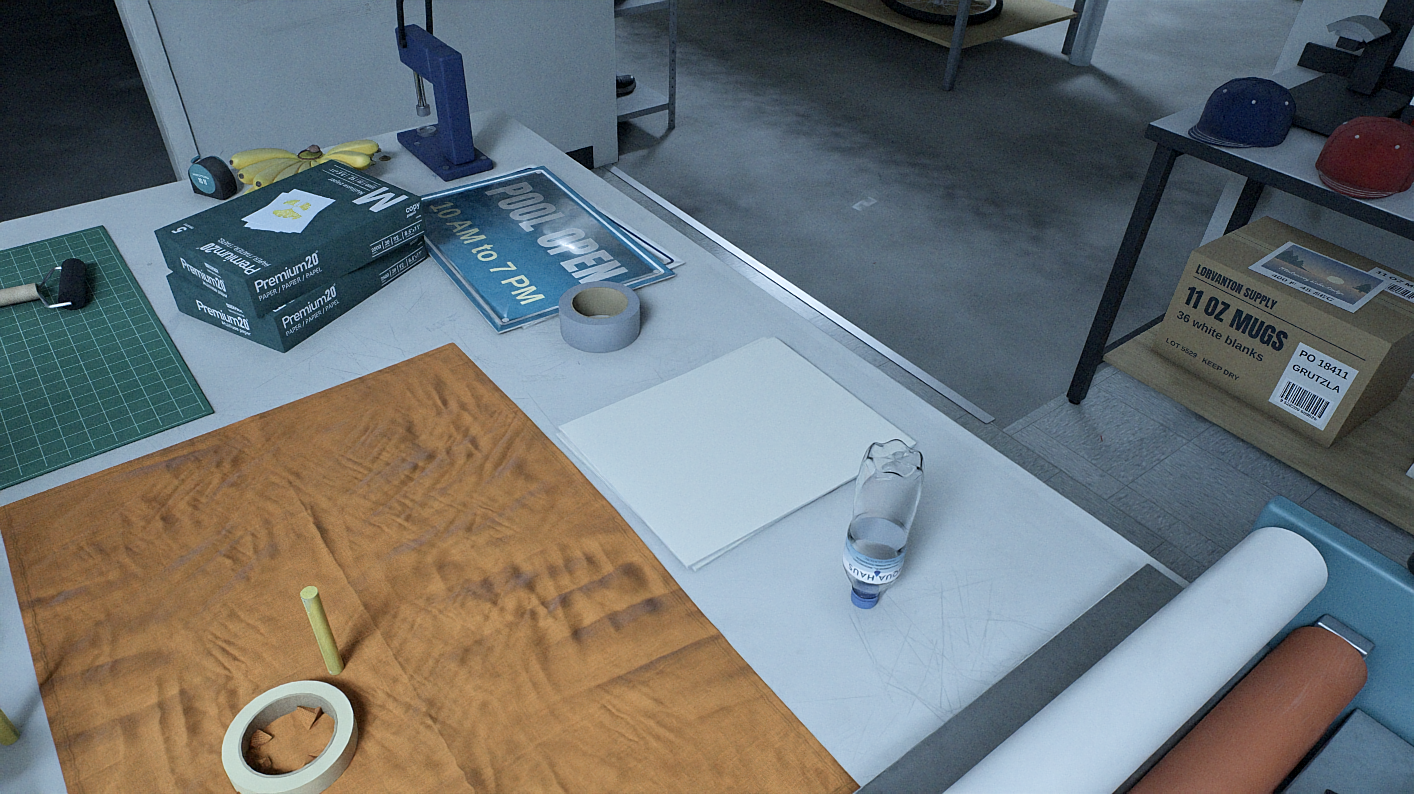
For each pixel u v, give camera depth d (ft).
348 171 4.820
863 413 3.989
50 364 4.124
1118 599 2.844
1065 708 2.032
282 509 3.497
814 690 2.960
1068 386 9.093
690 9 18.079
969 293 10.361
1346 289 7.553
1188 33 17.794
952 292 10.367
